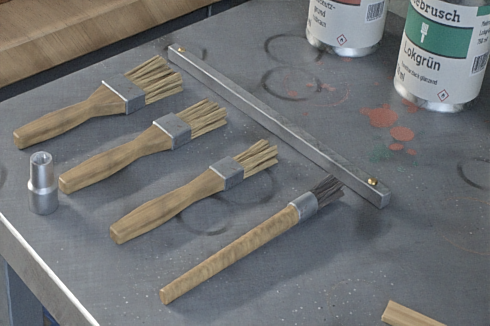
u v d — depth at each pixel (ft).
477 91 3.052
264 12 3.624
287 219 2.506
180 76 3.124
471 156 2.846
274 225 2.482
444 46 2.919
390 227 2.567
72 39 3.583
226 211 2.618
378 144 2.895
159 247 2.491
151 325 2.257
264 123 2.953
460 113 3.044
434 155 2.849
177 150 2.859
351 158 2.832
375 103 3.090
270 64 3.295
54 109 3.043
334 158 2.737
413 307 2.315
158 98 3.086
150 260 2.448
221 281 2.386
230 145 2.883
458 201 2.664
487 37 2.915
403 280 2.394
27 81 3.712
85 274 2.403
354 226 2.569
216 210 2.622
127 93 3.016
